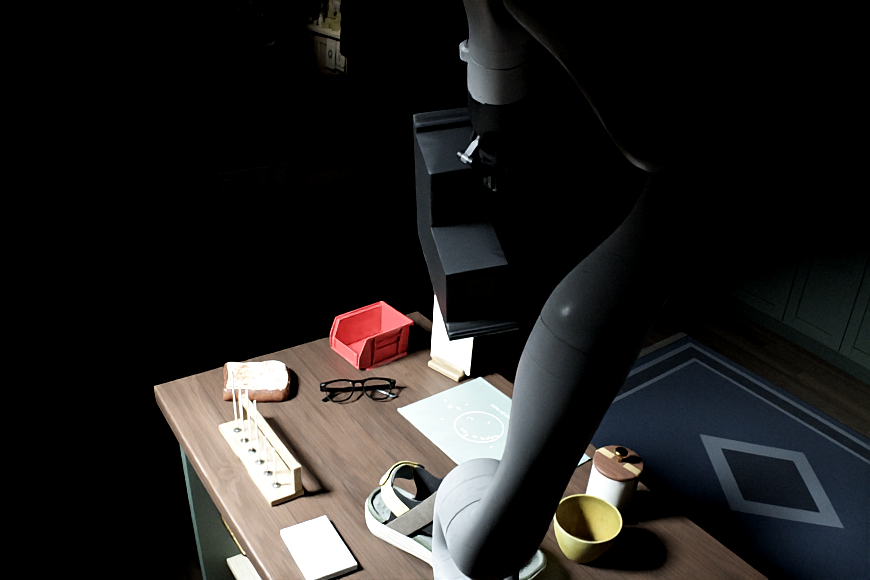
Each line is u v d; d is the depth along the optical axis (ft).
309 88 22.430
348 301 12.014
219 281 12.425
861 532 7.526
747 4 12.524
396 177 9.560
